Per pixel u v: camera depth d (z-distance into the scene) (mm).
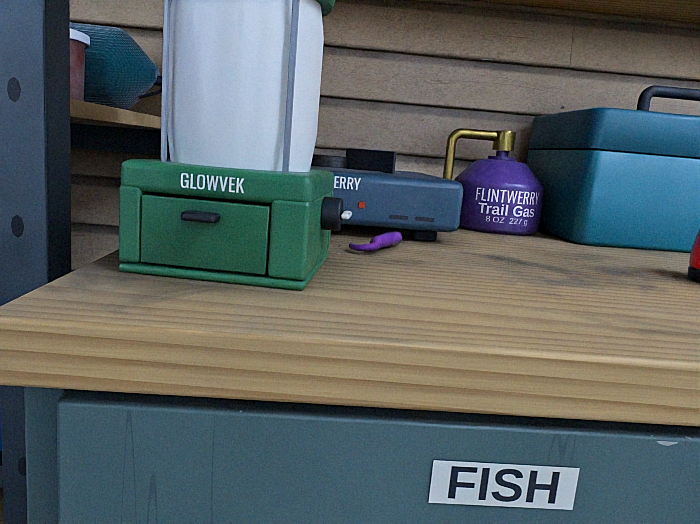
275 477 257
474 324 281
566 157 656
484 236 624
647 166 605
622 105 805
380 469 259
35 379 240
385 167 574
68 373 240
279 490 258
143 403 250
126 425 249
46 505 273
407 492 261
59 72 336
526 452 260
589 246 615
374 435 255
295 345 241
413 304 310
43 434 266
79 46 553
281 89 317
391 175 531
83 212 802
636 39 791
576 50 788
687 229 621
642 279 443
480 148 807
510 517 266
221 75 307
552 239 649
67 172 357
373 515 263
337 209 352
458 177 687
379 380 246
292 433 253
